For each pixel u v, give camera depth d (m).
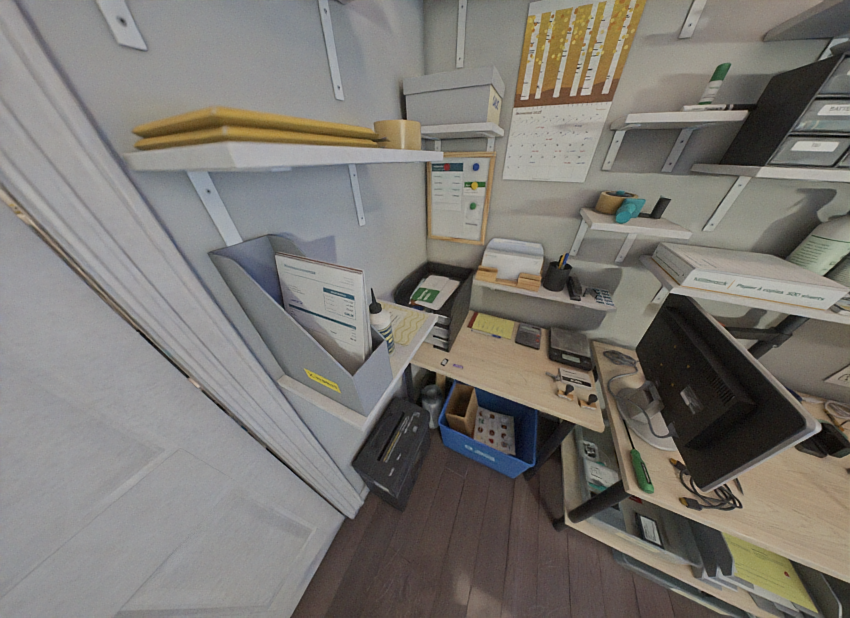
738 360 0.433
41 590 0.256
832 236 0.506
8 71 0.164
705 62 0.500
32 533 0.244
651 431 0.607
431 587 0.849
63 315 0.238
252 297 0.338
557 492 1.099
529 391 0.773
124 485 0.318
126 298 0.259
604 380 0.809
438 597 0.828
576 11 0.535
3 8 0.152
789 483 0.539
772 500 0.512
